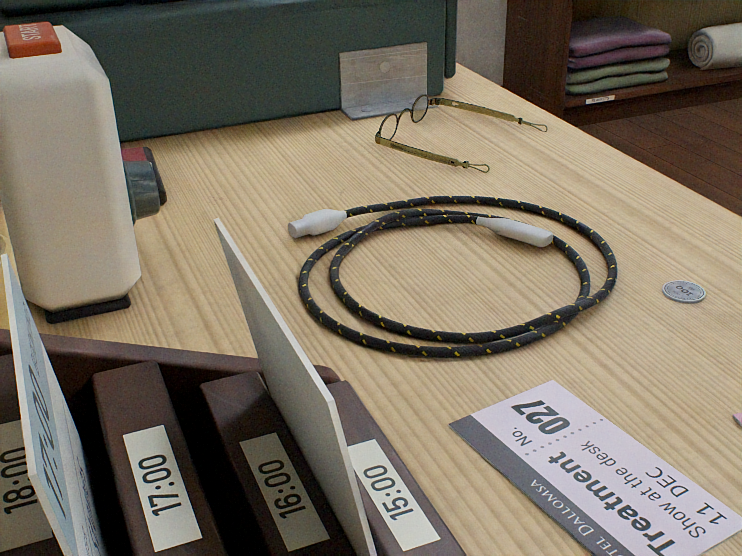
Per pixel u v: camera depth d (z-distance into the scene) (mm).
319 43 730
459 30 3035
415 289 498
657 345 445
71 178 435
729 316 467
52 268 452
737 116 3040
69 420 271
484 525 341
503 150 678
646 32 2960
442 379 424
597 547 329
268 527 251
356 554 246
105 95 432
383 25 744
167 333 464
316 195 612
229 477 284
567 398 407
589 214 578
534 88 3003
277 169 654
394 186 623
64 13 661
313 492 263
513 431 387
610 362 433
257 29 705
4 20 646
